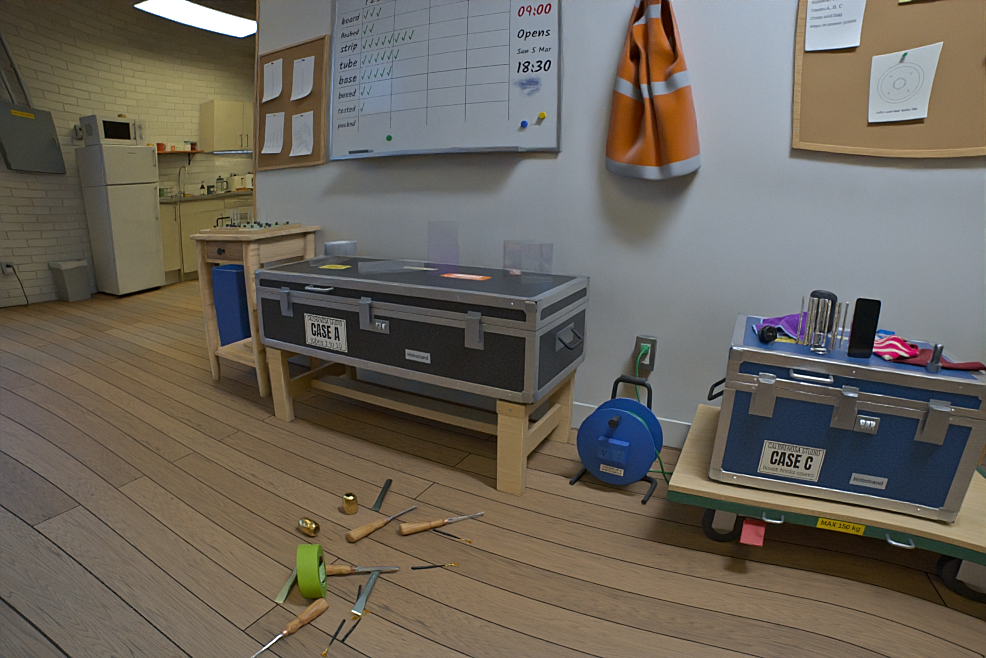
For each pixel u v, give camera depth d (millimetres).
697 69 1543
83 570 1100
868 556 1209
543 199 1910
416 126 2054
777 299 1619
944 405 974
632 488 1642
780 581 1156
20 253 4018
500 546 1364
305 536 1351
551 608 1132
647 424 1609
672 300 1789
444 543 1369
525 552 1340
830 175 1438
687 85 1480
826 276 1522
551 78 1763
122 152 4087
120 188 4136
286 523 1399
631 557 1308
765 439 1194
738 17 1433
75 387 2232
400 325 1641
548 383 1581
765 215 1572
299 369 2638
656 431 1599
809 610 1047
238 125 5595
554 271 1961
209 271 2305
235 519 1384
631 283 1841
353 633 1024
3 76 3817
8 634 952
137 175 4264
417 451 1867
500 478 1618
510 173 1941
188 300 4224
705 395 1811
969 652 949
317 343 1832
